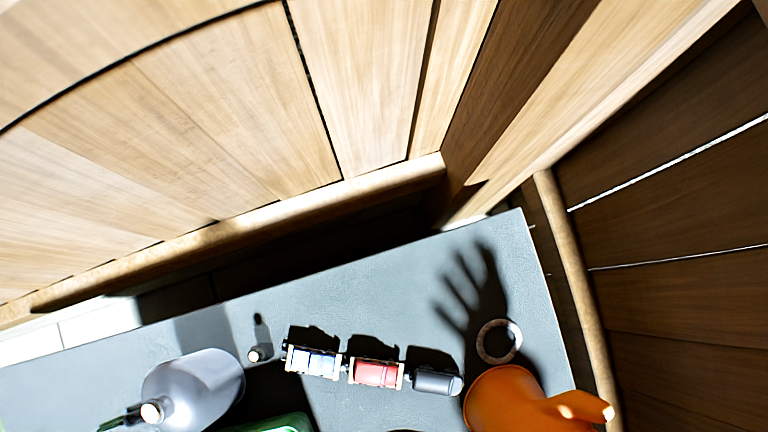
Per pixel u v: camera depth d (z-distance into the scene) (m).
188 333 0.569
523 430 0.413
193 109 0.365
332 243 1.233
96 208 0.492
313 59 0.358
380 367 0.520
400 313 0.575
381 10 0.323
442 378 0.521
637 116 0.489
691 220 0.439
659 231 0.513
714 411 0.440
